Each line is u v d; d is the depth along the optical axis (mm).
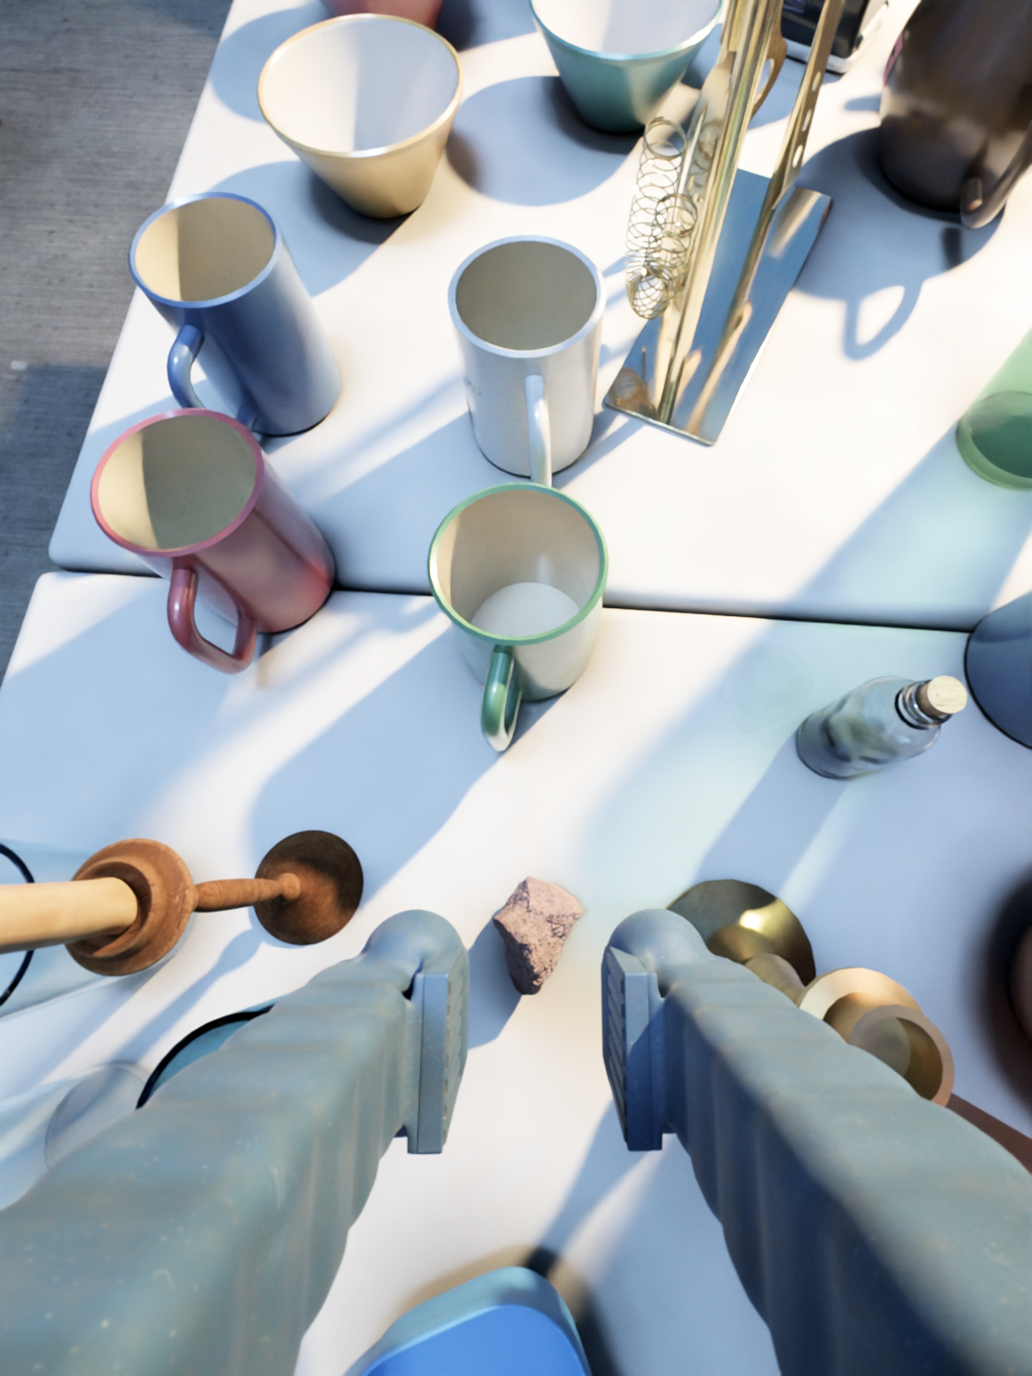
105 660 342
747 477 368
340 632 345
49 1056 288
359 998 122
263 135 454
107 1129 69
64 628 348
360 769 323
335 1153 83
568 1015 290
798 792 317
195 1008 293
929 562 351
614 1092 146
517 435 332
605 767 322
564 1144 275
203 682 338
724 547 356
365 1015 112
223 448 294
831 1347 58
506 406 312
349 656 341
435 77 399
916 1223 53
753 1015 110
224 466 307
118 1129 69
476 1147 276
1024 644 288
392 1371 246
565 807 316
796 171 360
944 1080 149
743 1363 253
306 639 344
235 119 459
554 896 283
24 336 1343
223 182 441
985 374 386
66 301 1369
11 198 1457
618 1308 259
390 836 313
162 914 172
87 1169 62
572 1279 262
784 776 319
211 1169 62
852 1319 52
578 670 314
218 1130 68
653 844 311
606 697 332
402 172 382
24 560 1192
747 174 432
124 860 174
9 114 1536
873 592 347
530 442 294
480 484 370
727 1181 88
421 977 133
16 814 319
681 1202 269
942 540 355
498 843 312
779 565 352
